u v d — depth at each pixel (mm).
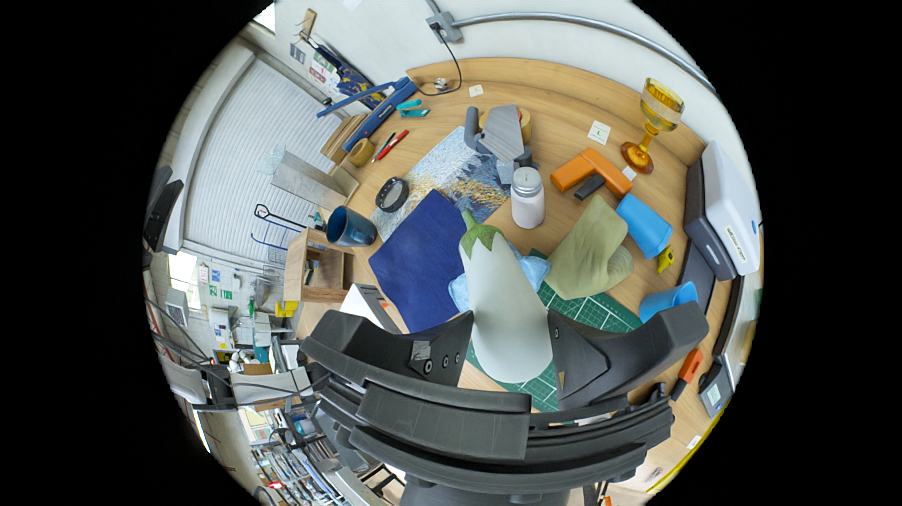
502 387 242
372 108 890
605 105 226
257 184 1230
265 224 1595
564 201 265
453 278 318
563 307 234
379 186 472
